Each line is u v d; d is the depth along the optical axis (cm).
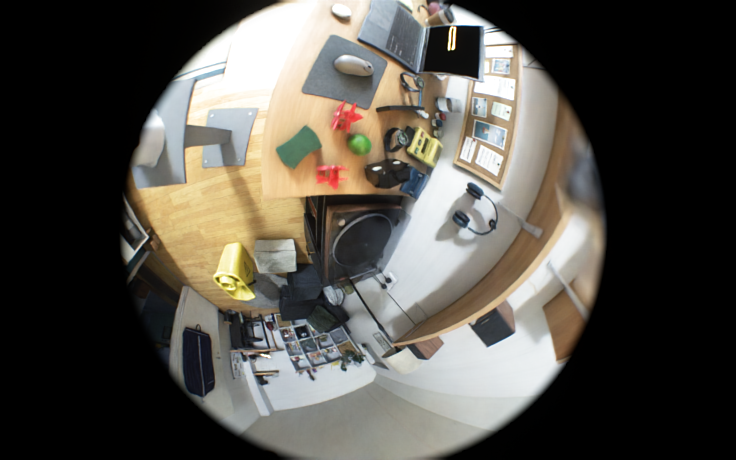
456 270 42.7
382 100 20.4
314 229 86.2
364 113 22.0
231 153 38.4
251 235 86.7
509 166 15.6
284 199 90.3
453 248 44.1
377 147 30.8
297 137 17.7
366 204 49.5
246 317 127.8
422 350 35.6
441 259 49.7
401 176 29.6
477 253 34.0
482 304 16.8
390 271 82.0
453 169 37.8
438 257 51.1
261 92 22.6
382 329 72.0
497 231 25.9
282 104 11.8
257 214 81.4
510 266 14.5
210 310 57.0
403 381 69.5
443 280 48.6
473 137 23.8
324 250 57.2
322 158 26.0
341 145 26.0
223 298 87.3
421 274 60.3
